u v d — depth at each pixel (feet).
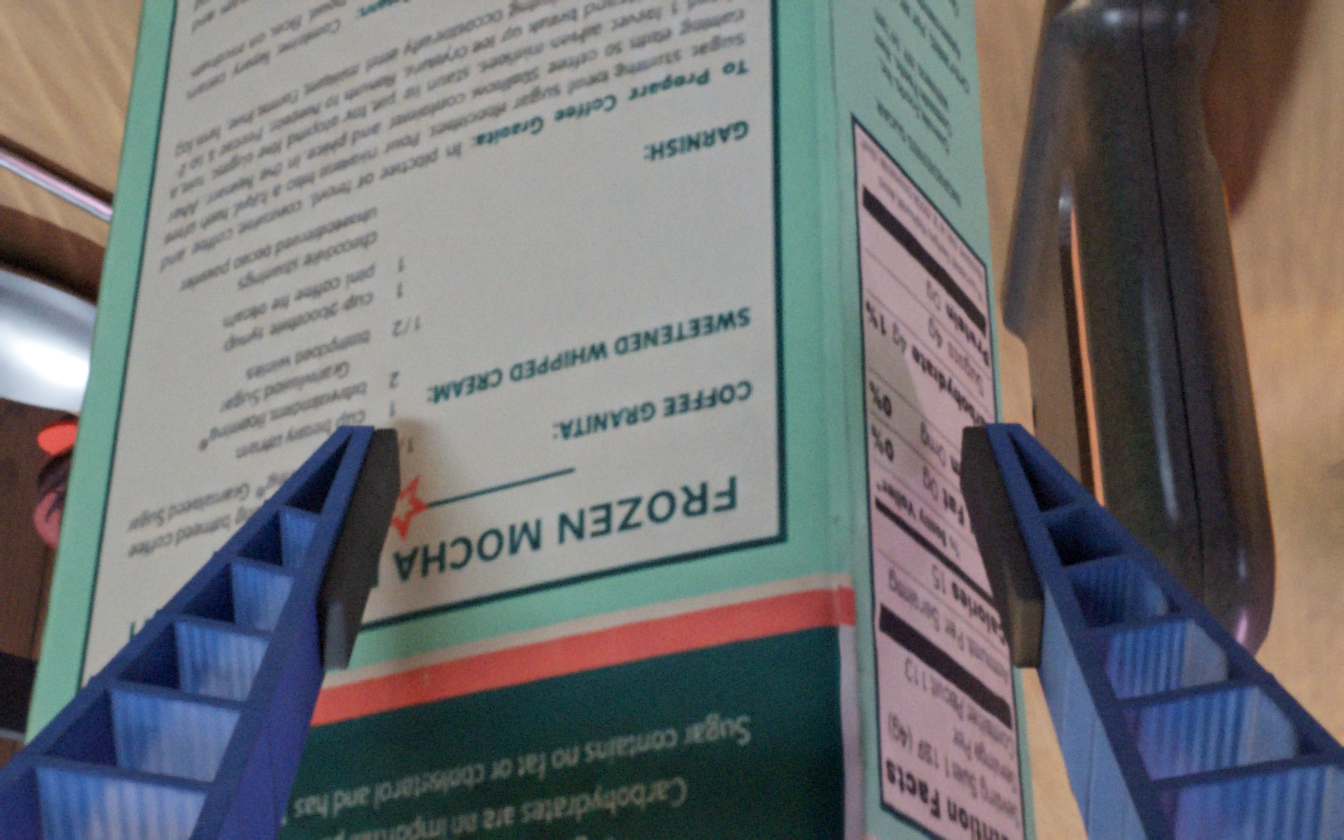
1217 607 0.764
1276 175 1.018
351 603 0.510
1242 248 1.077
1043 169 0.970
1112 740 0.426
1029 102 0.957
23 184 1.031
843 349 0.568
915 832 0.530
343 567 0.513
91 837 0.423
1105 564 0.504
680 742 0.534
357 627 0.520
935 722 0.558
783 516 0.546
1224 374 0.797
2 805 0.411
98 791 0.418
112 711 0.452
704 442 0.568
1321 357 1.182
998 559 0.526
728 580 0.546
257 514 0.535
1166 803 0.410
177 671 0.485
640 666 0.549
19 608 4.848
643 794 0.533
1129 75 0.859
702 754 0.529
